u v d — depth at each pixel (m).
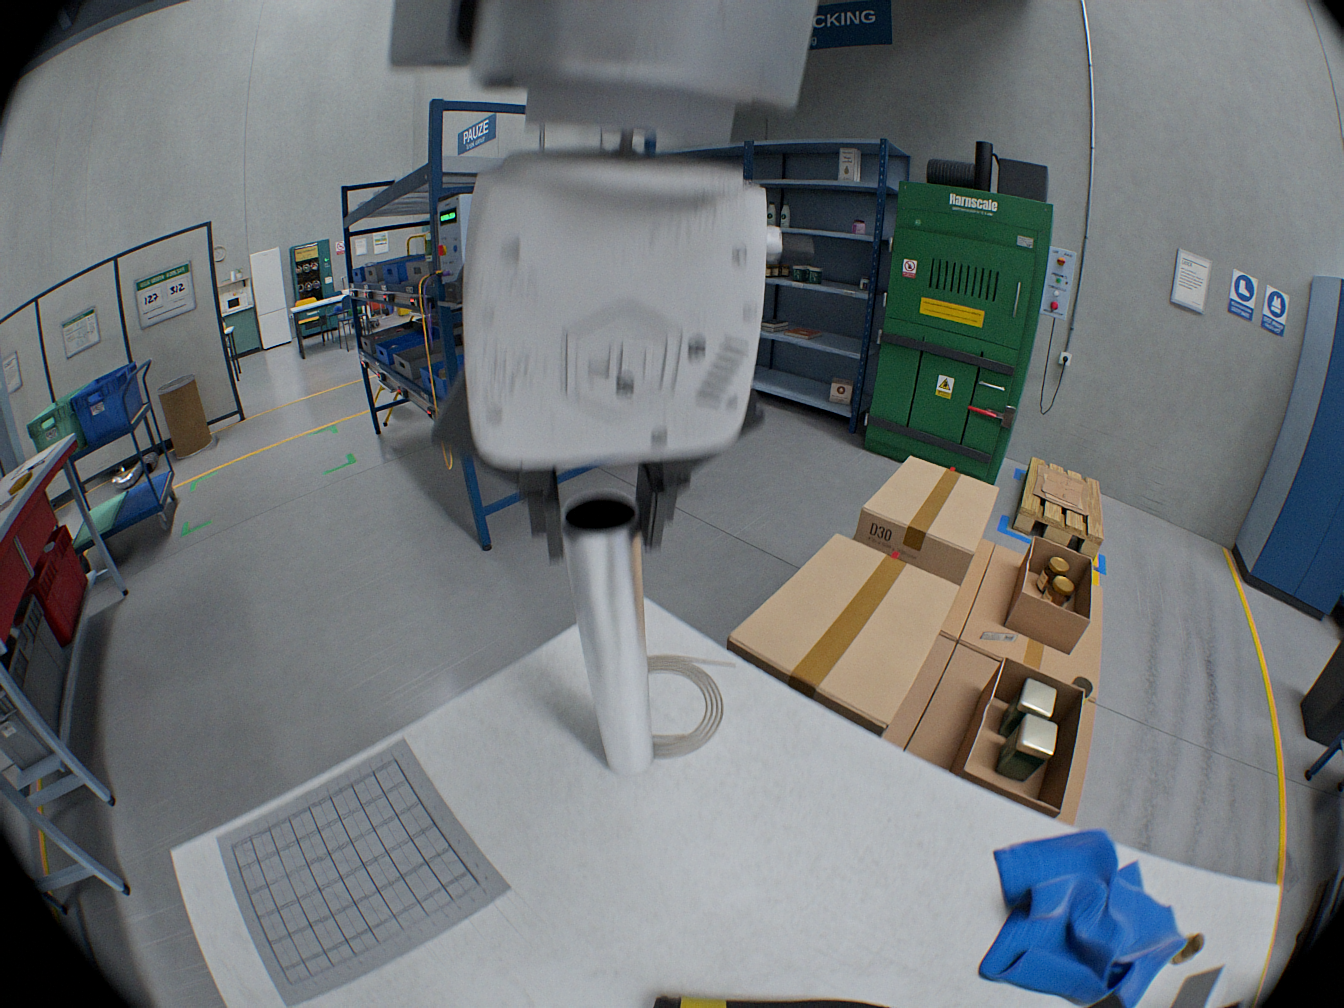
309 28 4.330
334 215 6.862
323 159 6.145
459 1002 0.145
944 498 1.169
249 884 0.156
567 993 0.170
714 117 0.106
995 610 1.053
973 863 0.244
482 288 0.121
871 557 0.952
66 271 2.415
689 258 0.131
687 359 0.154
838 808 0.310
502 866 0.253
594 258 0.123
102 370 1.857
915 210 2.183
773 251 0.158
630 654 0.265
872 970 0.182
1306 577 1.096
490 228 0.111
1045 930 0.168
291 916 0.152
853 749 0.360
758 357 4.038
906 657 0.709
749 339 0.157
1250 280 1.300
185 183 4.055
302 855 0.205
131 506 1.542
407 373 1.995
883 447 2.846
